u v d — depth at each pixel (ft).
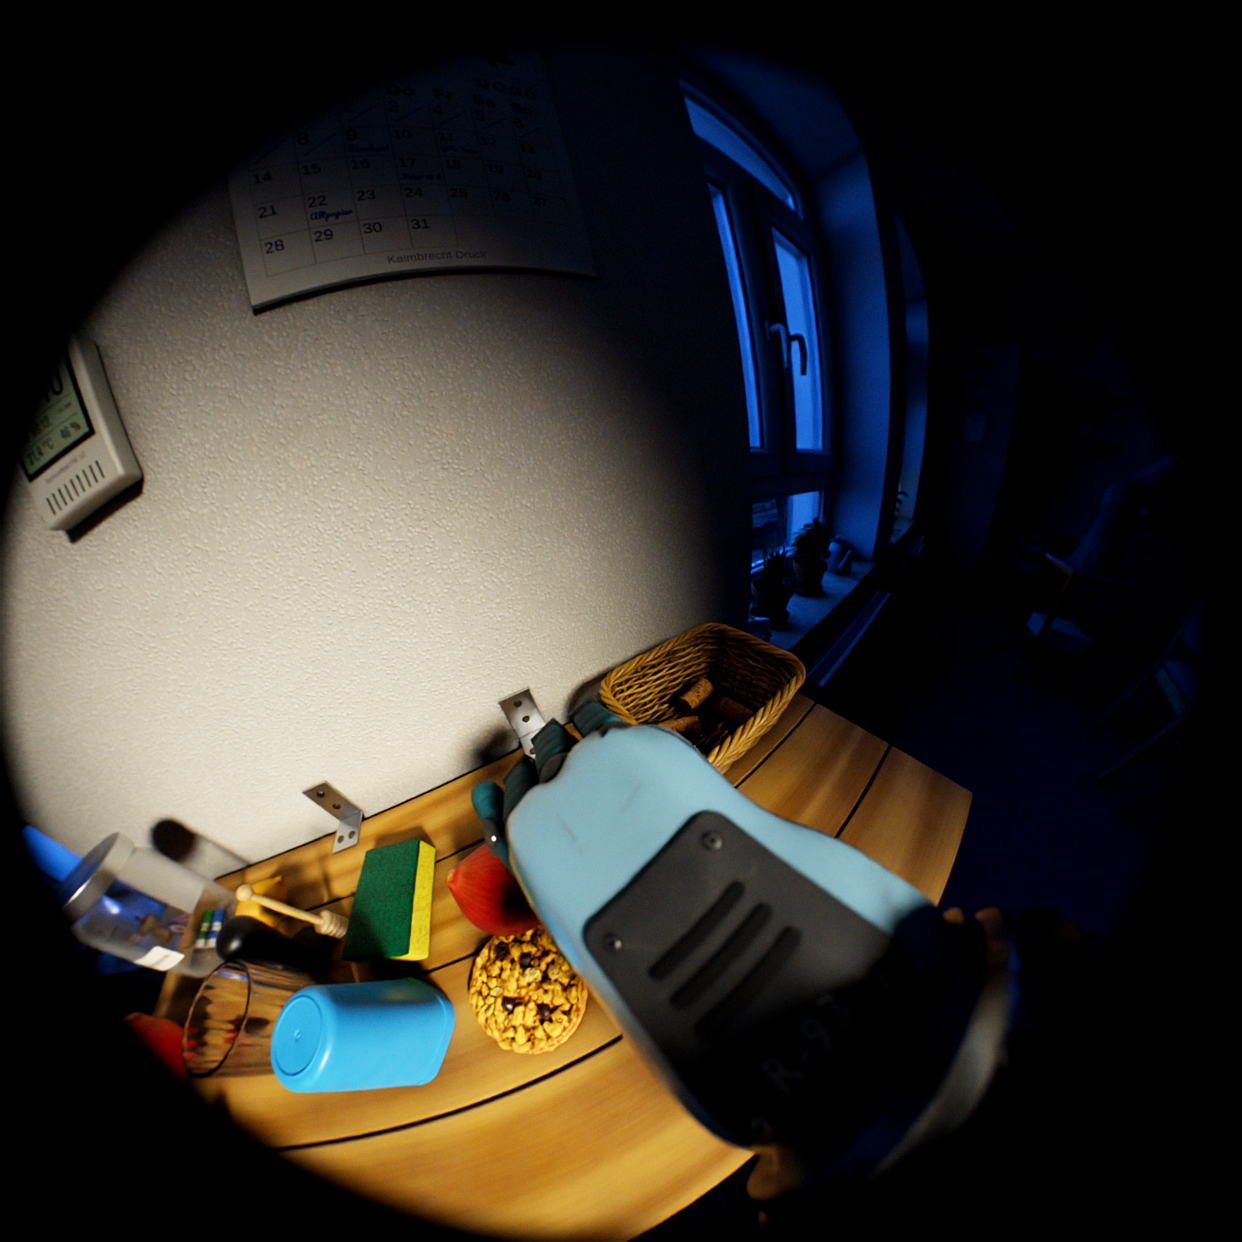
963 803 0.409
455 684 0.875
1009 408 2.143
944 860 0.339
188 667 0.390
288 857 0.626
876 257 1.082
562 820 0.168
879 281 1.233
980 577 4.578
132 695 0.285
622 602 1.093
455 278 0.402
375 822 0.789
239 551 0.414
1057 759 1.256
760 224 1.059
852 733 0.744
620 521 0.951
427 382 0.508
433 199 0.250
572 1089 0.199
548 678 1.056
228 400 0.274
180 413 0.215
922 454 3.865
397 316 0.393
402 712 0.809
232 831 0.540
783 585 2.294
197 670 0.409
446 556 0.720
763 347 1.634
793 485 2.603
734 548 1.316
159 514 0.259
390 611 0.691
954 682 2.934
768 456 2.134
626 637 1.174
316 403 0.396
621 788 0.168
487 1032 0.283
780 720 0.889
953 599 4.676
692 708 0.961
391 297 0.362
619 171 0.347
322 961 0.348
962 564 4.413
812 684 1.961
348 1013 0.178
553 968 0.389
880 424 2.171
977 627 3.636
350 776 0.772
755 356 1.711
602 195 0.388
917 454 3.964
